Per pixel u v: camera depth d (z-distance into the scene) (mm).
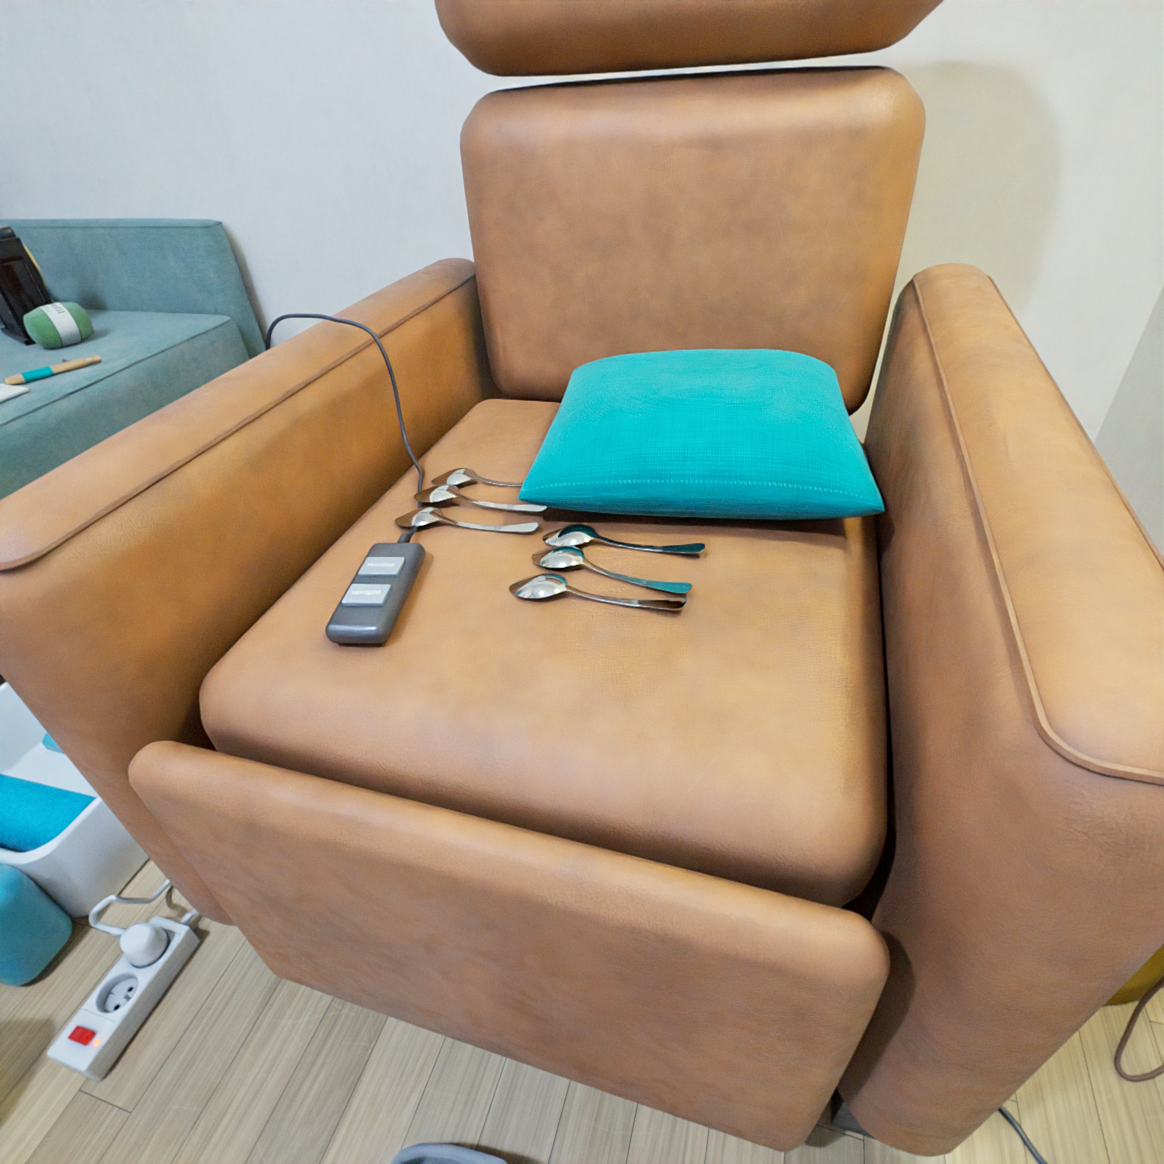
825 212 730
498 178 808
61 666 486
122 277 1528
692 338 850
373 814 441
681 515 627
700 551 591
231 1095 695
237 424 601
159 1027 749
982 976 365
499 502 695
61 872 801
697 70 1072
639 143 743
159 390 1314
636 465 602
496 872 415
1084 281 1087
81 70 1363
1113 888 292
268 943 619
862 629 545
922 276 827
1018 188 1042
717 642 515
